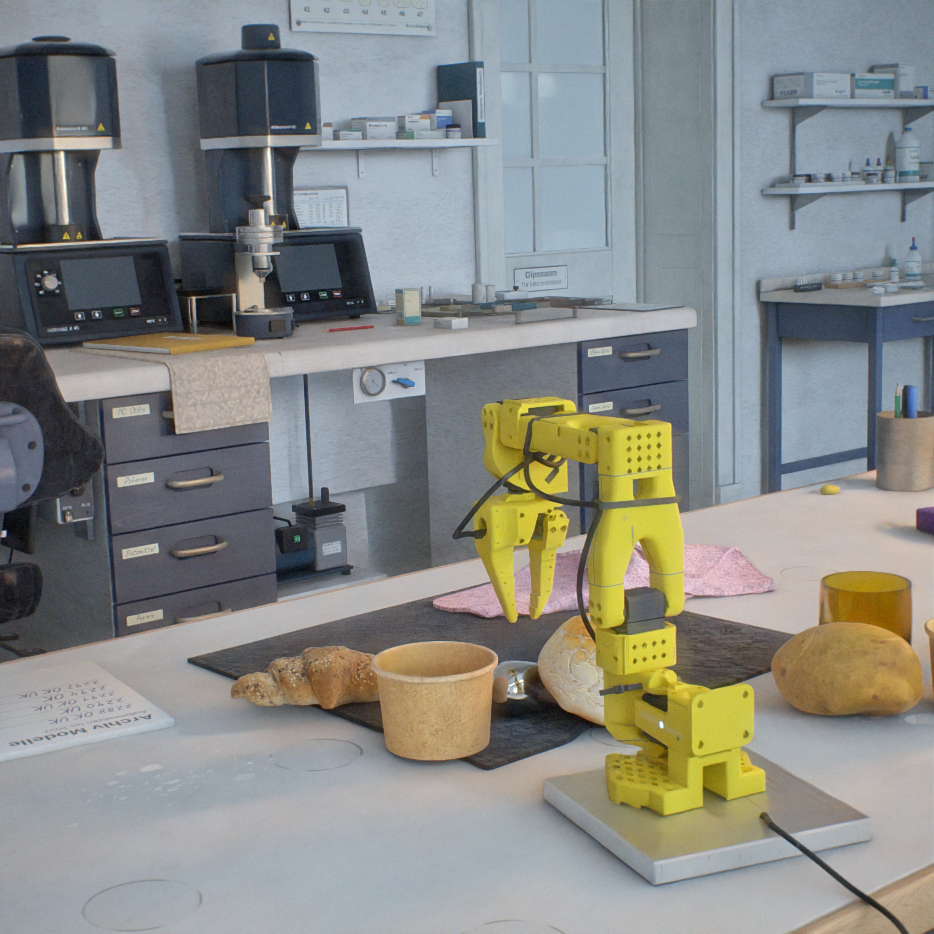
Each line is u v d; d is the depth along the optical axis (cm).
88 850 111.3
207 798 120.1
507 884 104.0
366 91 468.4
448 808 116.7
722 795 112.4
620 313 409.1
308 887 104.4
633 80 584.0
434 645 132.3
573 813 113.1
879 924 100.3
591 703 128.9
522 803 117.2
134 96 422.8
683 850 104.3
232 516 341.8
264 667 150.5
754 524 206.0
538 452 124.0
